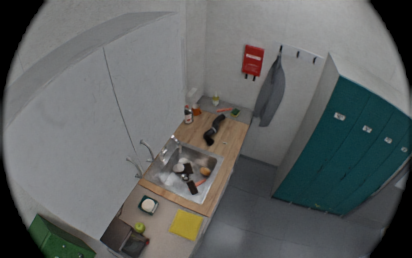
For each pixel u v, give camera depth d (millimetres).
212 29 1629
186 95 1764
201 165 1731
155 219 1193
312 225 1929
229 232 1948
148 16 617
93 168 504
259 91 1890
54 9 375
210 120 1898
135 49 526
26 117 244
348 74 982
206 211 1259
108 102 499
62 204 385
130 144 671
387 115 880
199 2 1344
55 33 440
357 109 1016
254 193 2310
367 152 1165
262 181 2434
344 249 1572
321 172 1562
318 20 1141
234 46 1668
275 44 1466
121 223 846
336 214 1967
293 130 2017
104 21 647
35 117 270
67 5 422
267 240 1855
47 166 326
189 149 1662
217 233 1939
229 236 1912
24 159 251
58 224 646
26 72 362
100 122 491
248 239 1879
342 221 1888
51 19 388
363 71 1104
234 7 1392
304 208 2117
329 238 1750
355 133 1136
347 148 1256
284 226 1966
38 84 290
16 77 339
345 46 1155
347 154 1291
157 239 1088
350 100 1007
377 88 928
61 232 608
